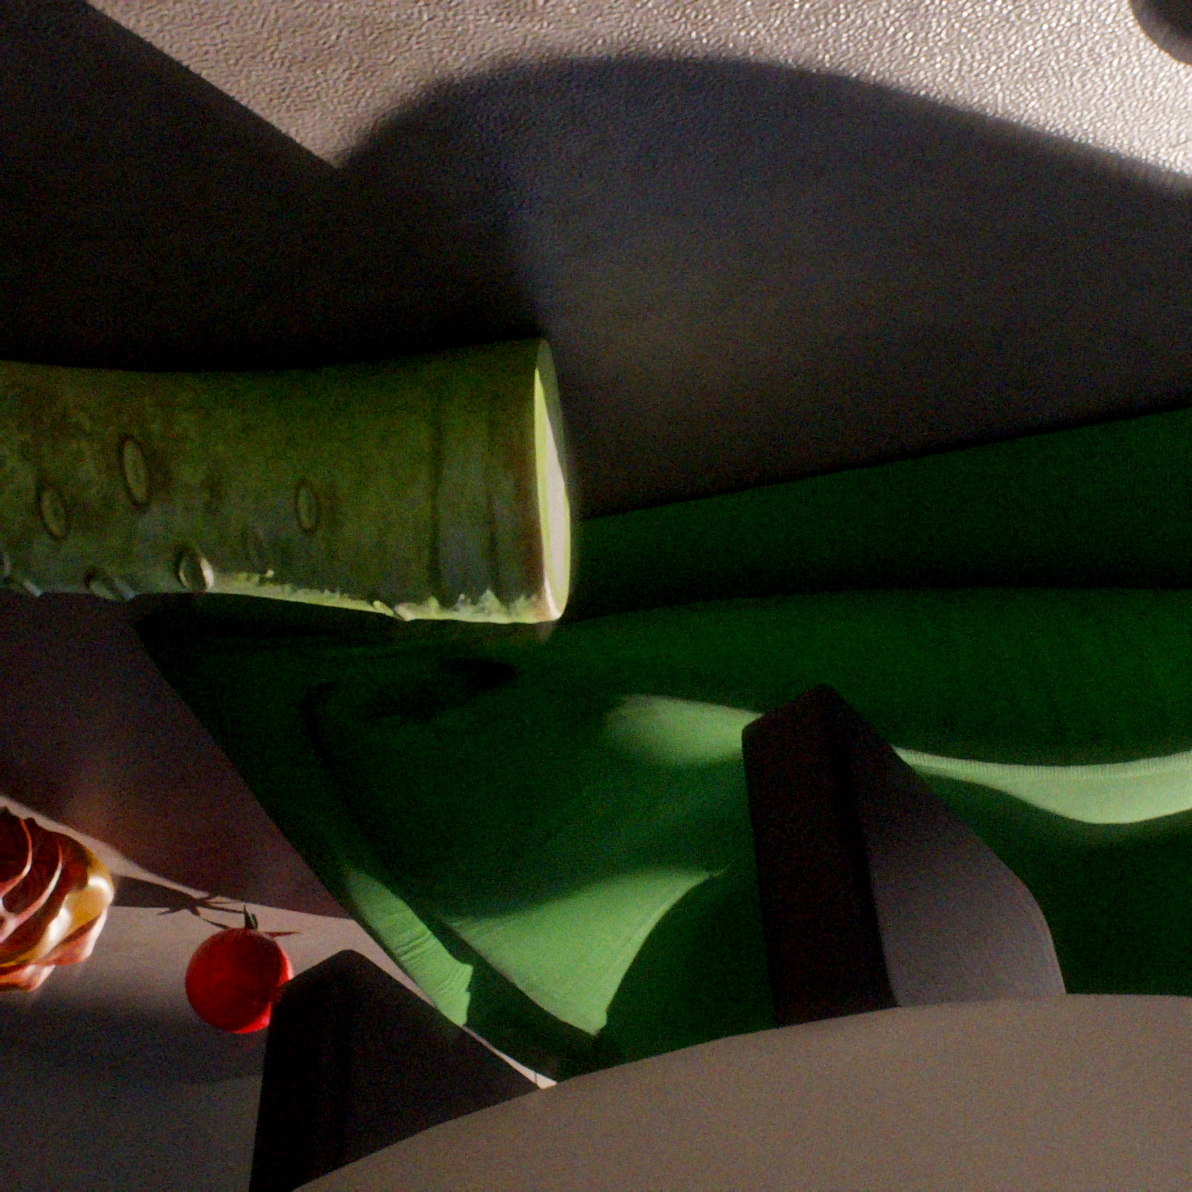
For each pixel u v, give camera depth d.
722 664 0.294
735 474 0.287
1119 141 0.215
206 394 0.227
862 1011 0.073
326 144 0.198
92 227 0.206
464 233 0.216
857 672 0.297
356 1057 0.094
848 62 0.195
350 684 0.301
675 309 0.238
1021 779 0.432
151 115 0.190
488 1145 0.062
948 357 0.260
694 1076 0.061
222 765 0.390
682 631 0.295
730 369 0.255
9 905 0.385
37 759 0.371
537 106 0.196
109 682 0.337
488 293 0.229
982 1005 0.061
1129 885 0.512
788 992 0.076
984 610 0.303
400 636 0.299
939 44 0.195
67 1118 0.679
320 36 0.182
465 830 0.317
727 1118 0.058
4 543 0.217
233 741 0.315
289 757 0.314
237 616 0.307
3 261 0.210
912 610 0.300
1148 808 0.458
